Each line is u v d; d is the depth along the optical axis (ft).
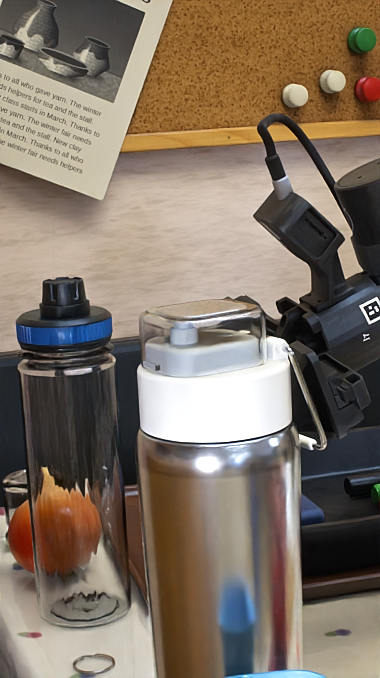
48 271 4.621
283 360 2.227
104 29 4.479
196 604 2.189
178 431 2.147
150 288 4.767
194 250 4.802
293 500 2.219
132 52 4.527
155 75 4.584
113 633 3.085
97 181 4.549
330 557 3.308
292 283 4.965
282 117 2.774
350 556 3.323
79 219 4.629
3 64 4.371
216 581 2.171
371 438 4.127
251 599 2.185
